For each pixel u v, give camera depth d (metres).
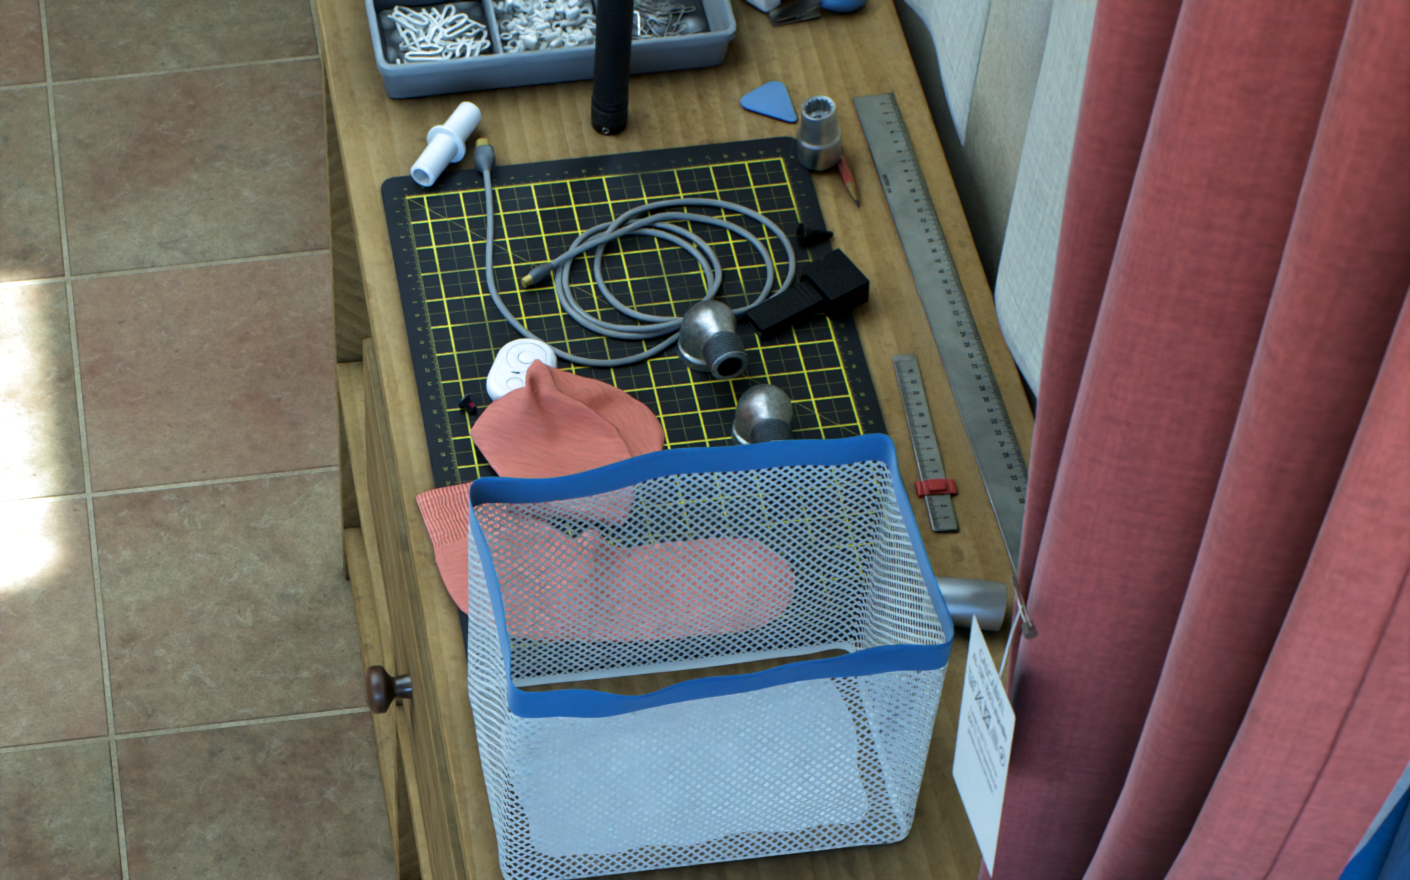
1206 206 0.897
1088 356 0.981
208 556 2.963
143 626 2.915
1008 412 1.994
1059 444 1.106
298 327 3.136
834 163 2.119
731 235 2.088
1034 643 1.123
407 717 2.064
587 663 1.869
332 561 2.956
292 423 3.060
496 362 2.011
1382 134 0.755
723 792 1.823
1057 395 1.085
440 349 2.034
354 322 2.656
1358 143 0.759
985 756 1.172
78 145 3.299
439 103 2.176
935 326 2.038
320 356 3.112
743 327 2.039
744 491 1.956
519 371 2.004
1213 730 0.977
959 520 1.942
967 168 2.192
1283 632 0.836
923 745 1.842
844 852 1.798
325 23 2.227
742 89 2.177
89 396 3.087
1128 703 1.146
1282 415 0.840
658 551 1.797
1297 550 0.886
